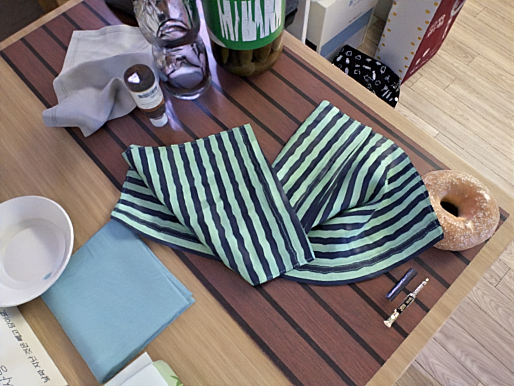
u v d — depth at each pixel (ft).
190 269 1.043
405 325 0.967
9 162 1.202
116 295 1.005
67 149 1.214
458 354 3.141
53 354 0.968
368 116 1.223
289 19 3.146
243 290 1.016
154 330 0.961
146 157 1.109
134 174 1.157
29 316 1.008
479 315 3.259
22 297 0.955
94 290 1.012
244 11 0.996
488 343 3.166
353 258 1.029
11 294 0.979
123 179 1.159
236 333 0.976
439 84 4.256
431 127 4.031
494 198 1.017
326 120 1.194
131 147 1.168
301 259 1.017
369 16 4.074
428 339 0.955
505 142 3.933
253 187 1.078
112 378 0.883
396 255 1.018
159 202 1.117
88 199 1.140
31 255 1.053
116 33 1.372
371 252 1.039
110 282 1.019
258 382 0.929
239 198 1.076
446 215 0.997
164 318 0.972
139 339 0.954
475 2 4.762
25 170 1.188
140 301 0.997
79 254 1.045
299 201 1.068
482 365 3.101
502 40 4.495
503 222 1.068
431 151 1.170
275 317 0.986
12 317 0.971
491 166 3.827
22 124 1.259
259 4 0.986
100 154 1.198
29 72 1.345
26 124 1.259
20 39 1.413
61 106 1.165
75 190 1.154
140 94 1.036
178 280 1.024
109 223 1.049
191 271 1.040
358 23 3.998
